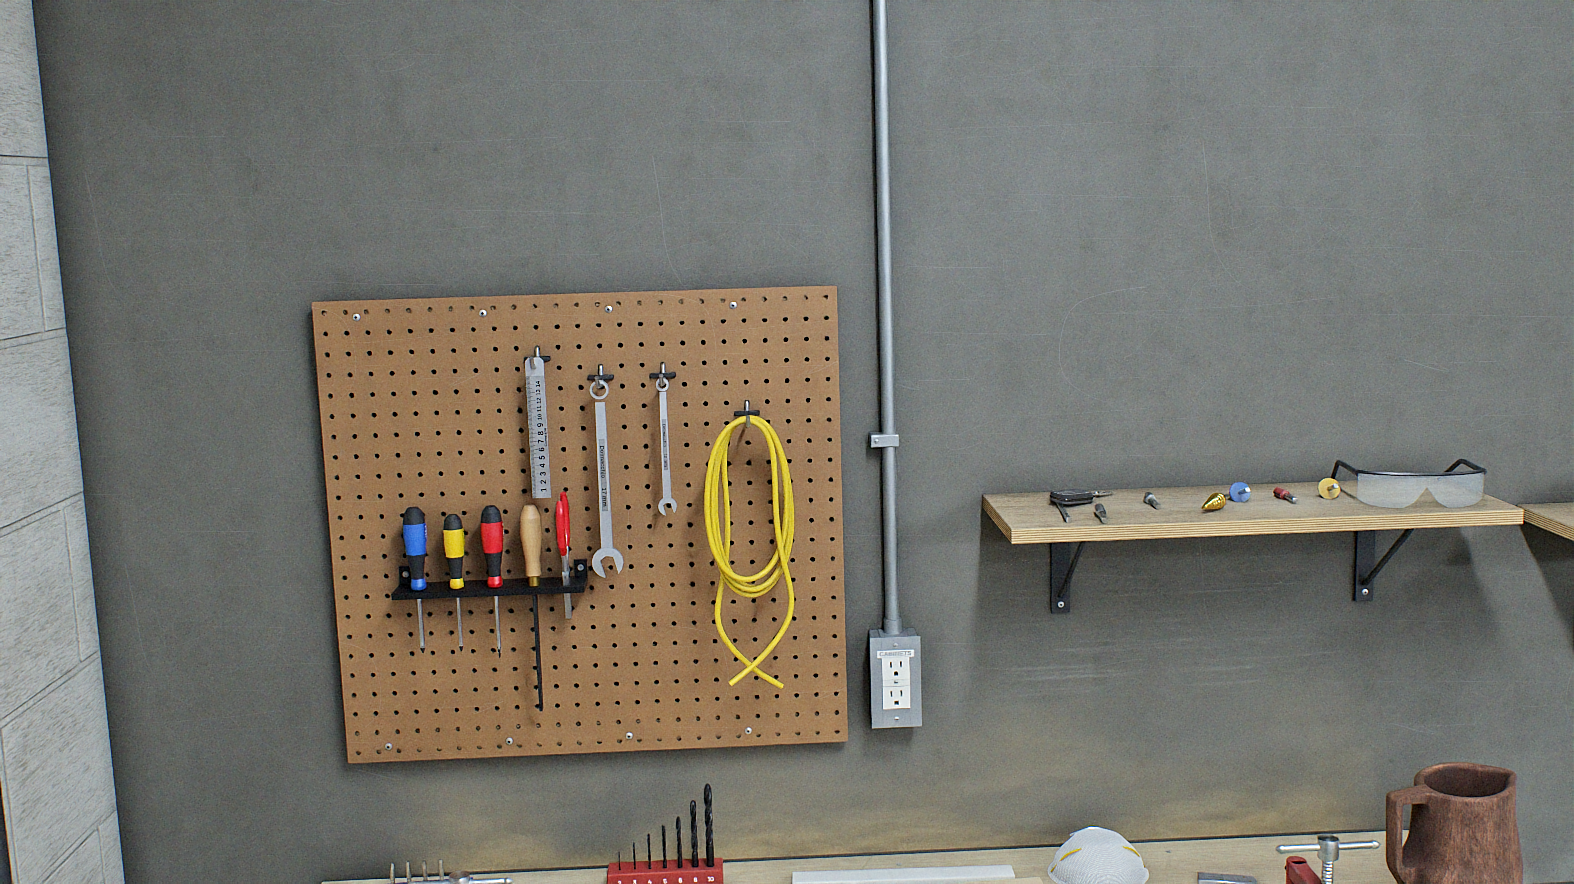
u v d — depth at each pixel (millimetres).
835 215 1822
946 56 1799
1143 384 1873
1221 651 1932
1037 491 1887
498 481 1828
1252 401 1883
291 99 1770
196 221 1787
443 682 1864
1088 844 1852
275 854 1914
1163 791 1958
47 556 1724
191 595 1857
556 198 1803
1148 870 1881
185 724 1882
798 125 1803
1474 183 1853
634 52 1781
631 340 1809
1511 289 1876
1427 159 1845
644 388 1818
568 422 1820
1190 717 1944
